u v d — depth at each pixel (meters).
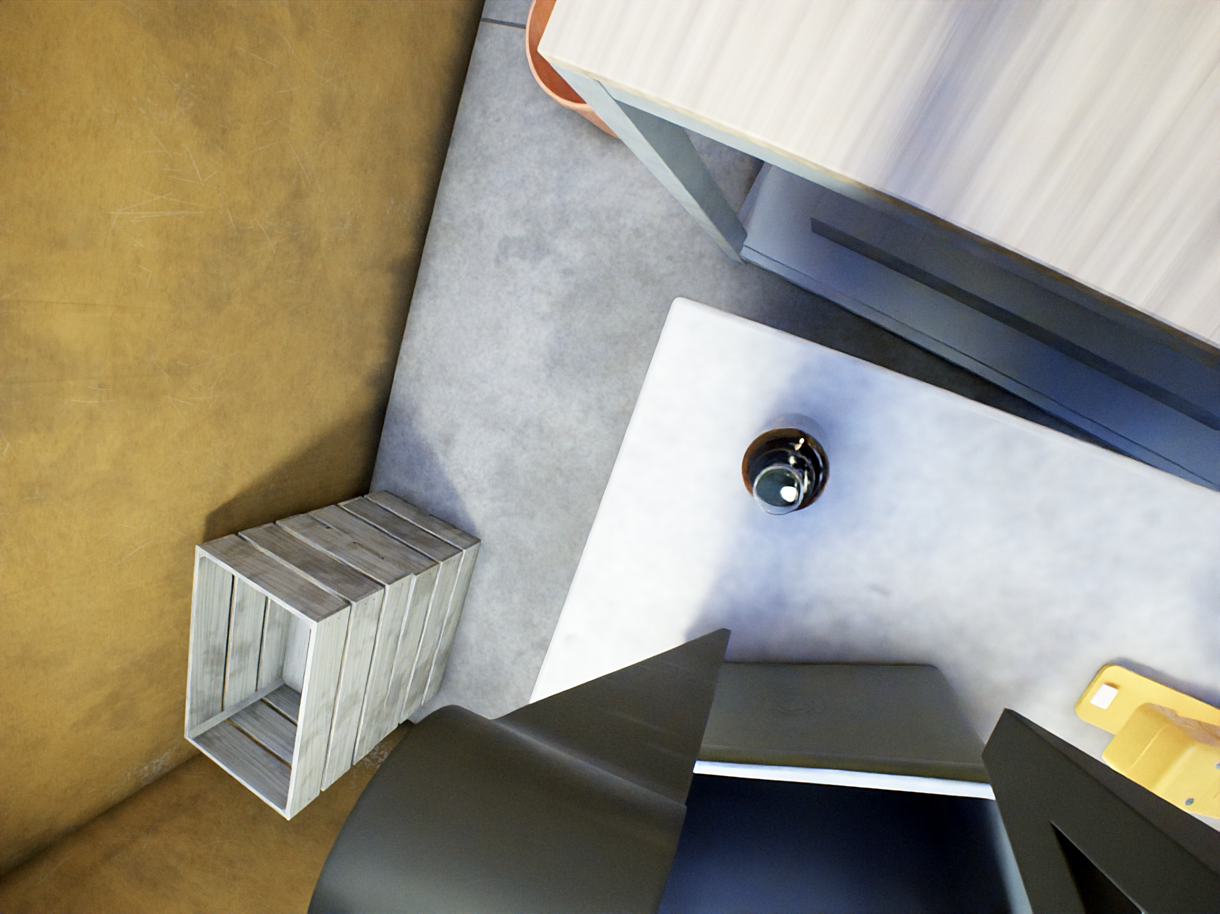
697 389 0.352
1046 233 0.275
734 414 0.346
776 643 0.361
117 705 1.111
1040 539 0.296
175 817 1.221
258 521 1.273
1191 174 0.249
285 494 1.316
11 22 0.606
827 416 0.326
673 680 0.073
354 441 1.463
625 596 0.395
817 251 0.940
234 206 0.936
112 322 0.838
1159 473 0.272
